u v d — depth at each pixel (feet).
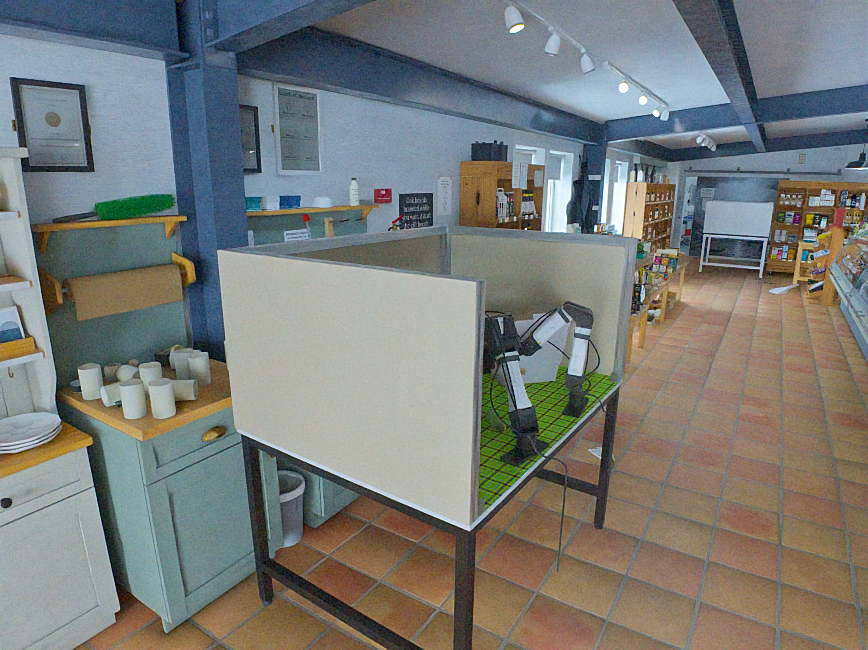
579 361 6.934
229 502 6.980
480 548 8.391
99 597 6.380
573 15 9.271
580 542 8.532
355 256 7.770
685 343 19.348
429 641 6.629
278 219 9.446
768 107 18.946
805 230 32.957
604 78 14.309
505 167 14.197
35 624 5.781
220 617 6.932
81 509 6.069
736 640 6.576
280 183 9.458
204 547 6.730
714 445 11.726
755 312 24.215
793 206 33.794
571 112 19.339
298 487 8.217
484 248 9.169
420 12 8.590
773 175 38.732
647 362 17.246
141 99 7.170
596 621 6.939
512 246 8.860
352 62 9.813
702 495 9.811
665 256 23.606
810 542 8.423
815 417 13.120
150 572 6.381
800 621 6.835
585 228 22.735
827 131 31.687
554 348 7.818
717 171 40.426
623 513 9.291
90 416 6.301
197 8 6.679
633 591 7.461
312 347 5.341
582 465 10.908
